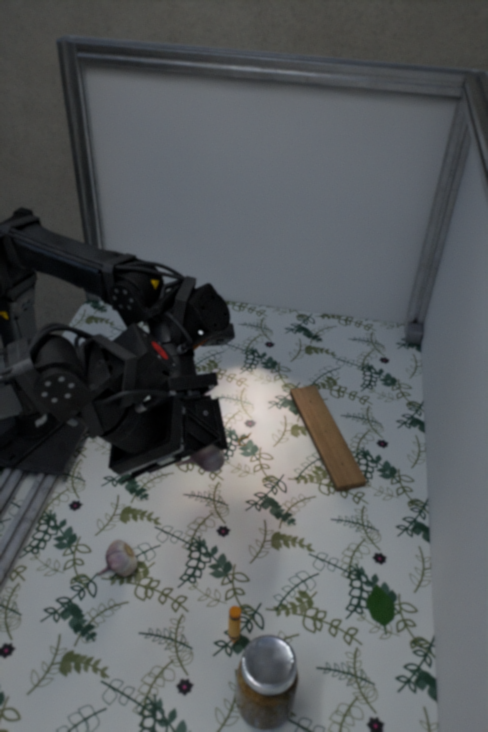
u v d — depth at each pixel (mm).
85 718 898
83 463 1252
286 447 1301
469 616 829
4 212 1912
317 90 1322
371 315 1641
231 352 1529
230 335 947
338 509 1187
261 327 1609
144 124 1433
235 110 1378
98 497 1190
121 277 871
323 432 1312
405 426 1358
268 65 1271
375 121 1340
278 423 1353
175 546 1115
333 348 1554
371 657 977
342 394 1428
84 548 1106
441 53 1391
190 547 1115
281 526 1154
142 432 766
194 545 1118
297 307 1666
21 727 886
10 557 1055
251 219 1532
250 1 1413
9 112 1708
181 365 899
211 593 1050
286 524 1158
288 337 1581
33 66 1615
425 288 1526
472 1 1320
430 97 1292
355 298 1618
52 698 917
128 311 889
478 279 1052
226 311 887
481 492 856
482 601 783
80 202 1541
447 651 914
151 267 896
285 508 1185
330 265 1572
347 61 1265
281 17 1419
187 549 1112
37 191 1840
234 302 1689
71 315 2105
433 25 1362
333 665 966
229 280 1652
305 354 1532
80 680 937
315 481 1236
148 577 1068
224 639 991
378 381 1466
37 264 936
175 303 846
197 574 1075
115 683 936
